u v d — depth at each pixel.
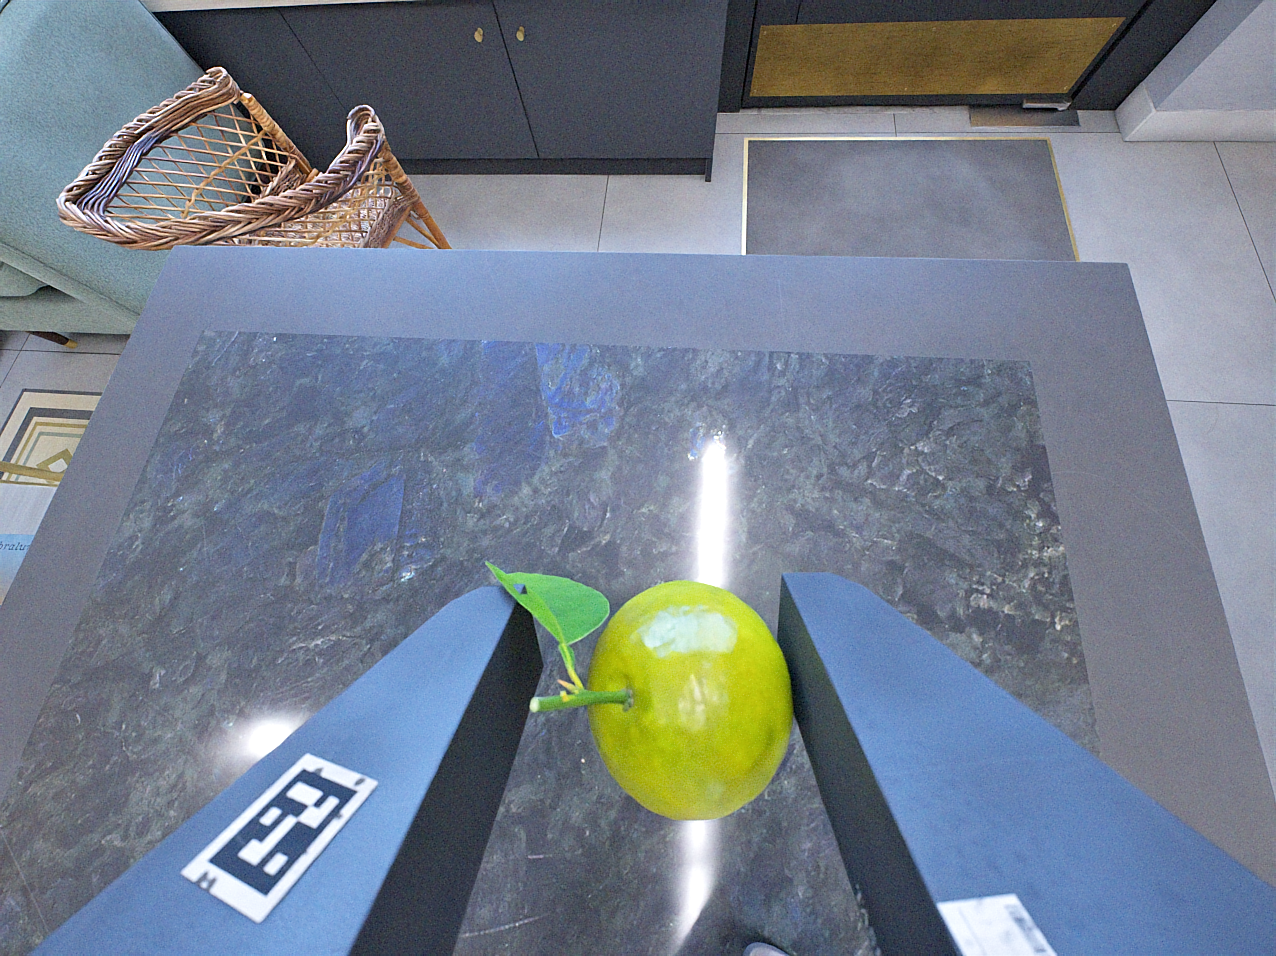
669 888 0.149
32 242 0.789
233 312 0.237
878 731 0.055
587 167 1.293
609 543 0.184
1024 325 0.202
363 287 0.236
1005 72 1.195
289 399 0.216
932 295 0.210
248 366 0.223
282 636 0.182
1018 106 1.273
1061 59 1.157
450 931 0.056
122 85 0.895
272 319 0.234
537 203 1.297
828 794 0.067
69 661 0.185
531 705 0.064
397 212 0.948
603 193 1.291
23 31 0.760
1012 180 1.198
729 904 0.146
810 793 0.154
